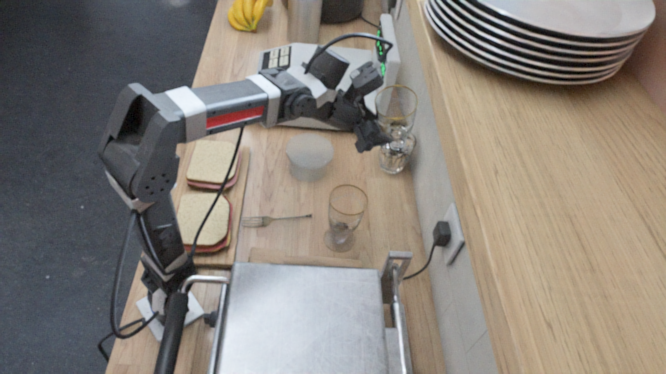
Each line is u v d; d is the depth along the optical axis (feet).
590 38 1.172
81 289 5.846
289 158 3.734
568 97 1.288
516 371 0.761
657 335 0.819
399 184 3.702
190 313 2.734
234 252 3.031
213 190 3.343
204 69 4.362
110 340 5.478
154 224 2.036
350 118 2.614
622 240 0.959
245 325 2.187
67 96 8.146
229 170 2.594
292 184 3.554
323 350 2.156
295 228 3.284
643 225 0.996
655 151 1.175
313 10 4.557
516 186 1.024
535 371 0.746
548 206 0.996
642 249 0.949
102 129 7.729
